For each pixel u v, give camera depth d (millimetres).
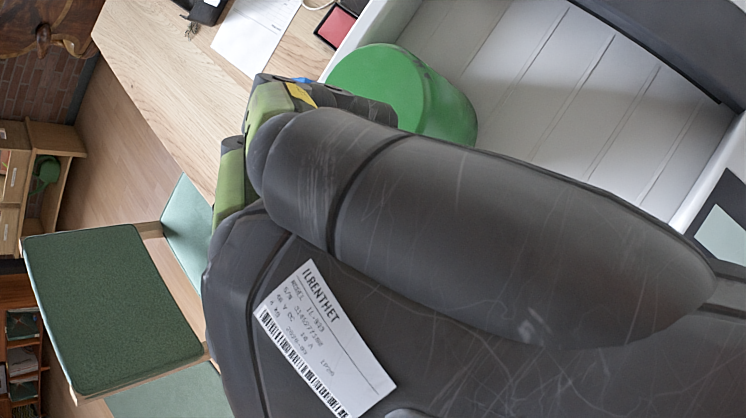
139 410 1987
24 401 2500
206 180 667
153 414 1922
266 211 65
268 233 63
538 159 323
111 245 918
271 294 58
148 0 780
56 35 1132
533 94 324
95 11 1211
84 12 1168
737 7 227
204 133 672
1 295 2046
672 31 248
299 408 60
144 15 781
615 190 300
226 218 74
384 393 50
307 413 59
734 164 233
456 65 349
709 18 236
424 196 51
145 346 797
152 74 749
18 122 1873
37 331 2420
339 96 112
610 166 301
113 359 718
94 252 866
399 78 257
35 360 2506
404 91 256
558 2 315
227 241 67
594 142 306
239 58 642
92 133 2181
